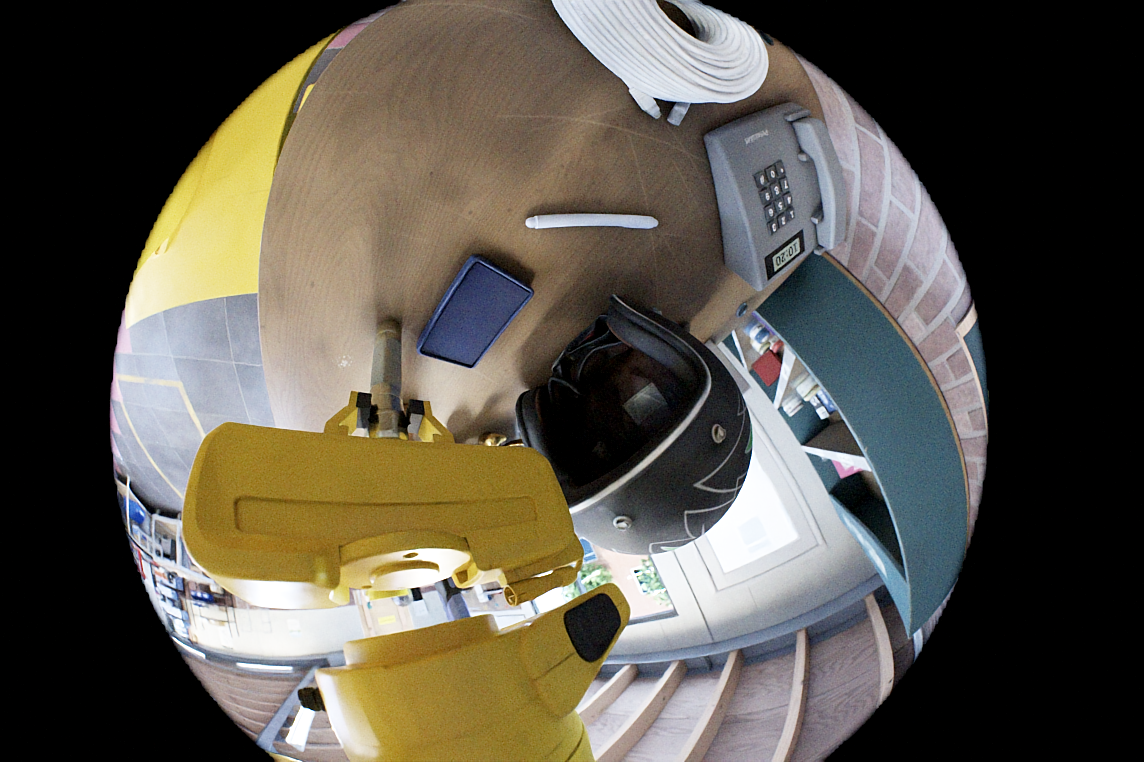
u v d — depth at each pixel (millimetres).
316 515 70
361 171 93
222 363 646
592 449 363
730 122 106
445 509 109
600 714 1375
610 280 256
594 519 185
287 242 99
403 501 97
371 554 66
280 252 101
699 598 1771
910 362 187
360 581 78
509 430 442
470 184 134
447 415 343
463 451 138
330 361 196
